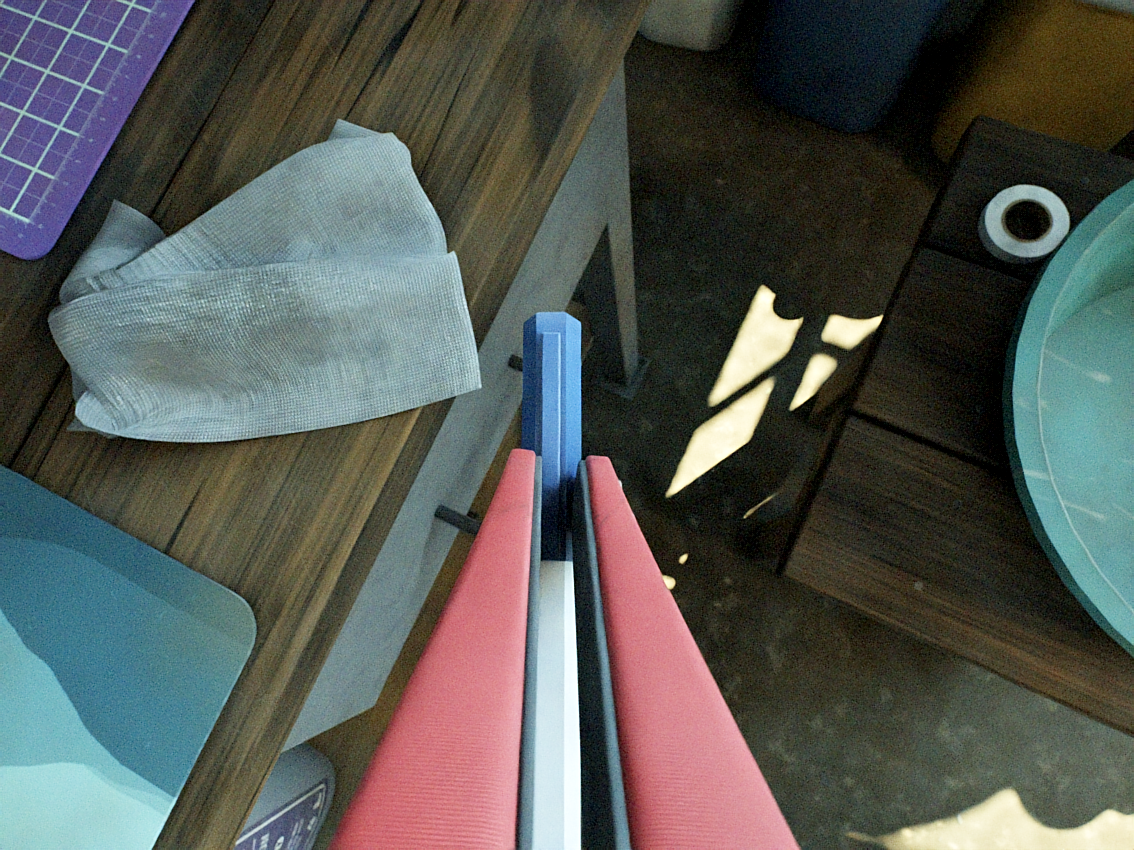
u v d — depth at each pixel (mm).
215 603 304
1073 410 479
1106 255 434
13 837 297
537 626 70
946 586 473
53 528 321
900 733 1016
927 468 488
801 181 1187
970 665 1020
